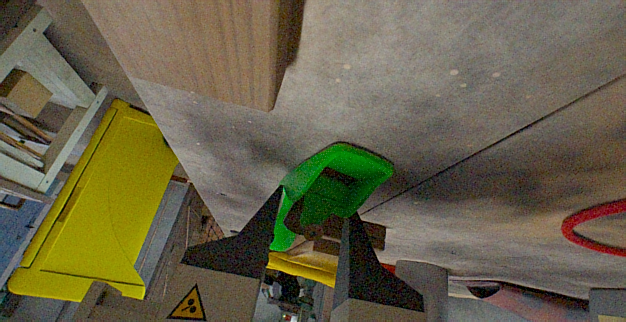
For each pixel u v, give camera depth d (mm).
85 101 1897
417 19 72
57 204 1818
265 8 56
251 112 131
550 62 75
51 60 1560
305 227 162
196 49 71
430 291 387
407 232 270
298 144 150
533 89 85
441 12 69
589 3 61
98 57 1734
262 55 68
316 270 428
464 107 98
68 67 1685
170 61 78
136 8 63
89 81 2025
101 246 1899
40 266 1707
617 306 288
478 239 241
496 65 80
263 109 90
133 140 2172
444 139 118
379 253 416
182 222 4035
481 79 85
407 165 146
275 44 66
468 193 161
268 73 74
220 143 171
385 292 141
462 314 735
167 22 65
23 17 1387
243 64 72
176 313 120
